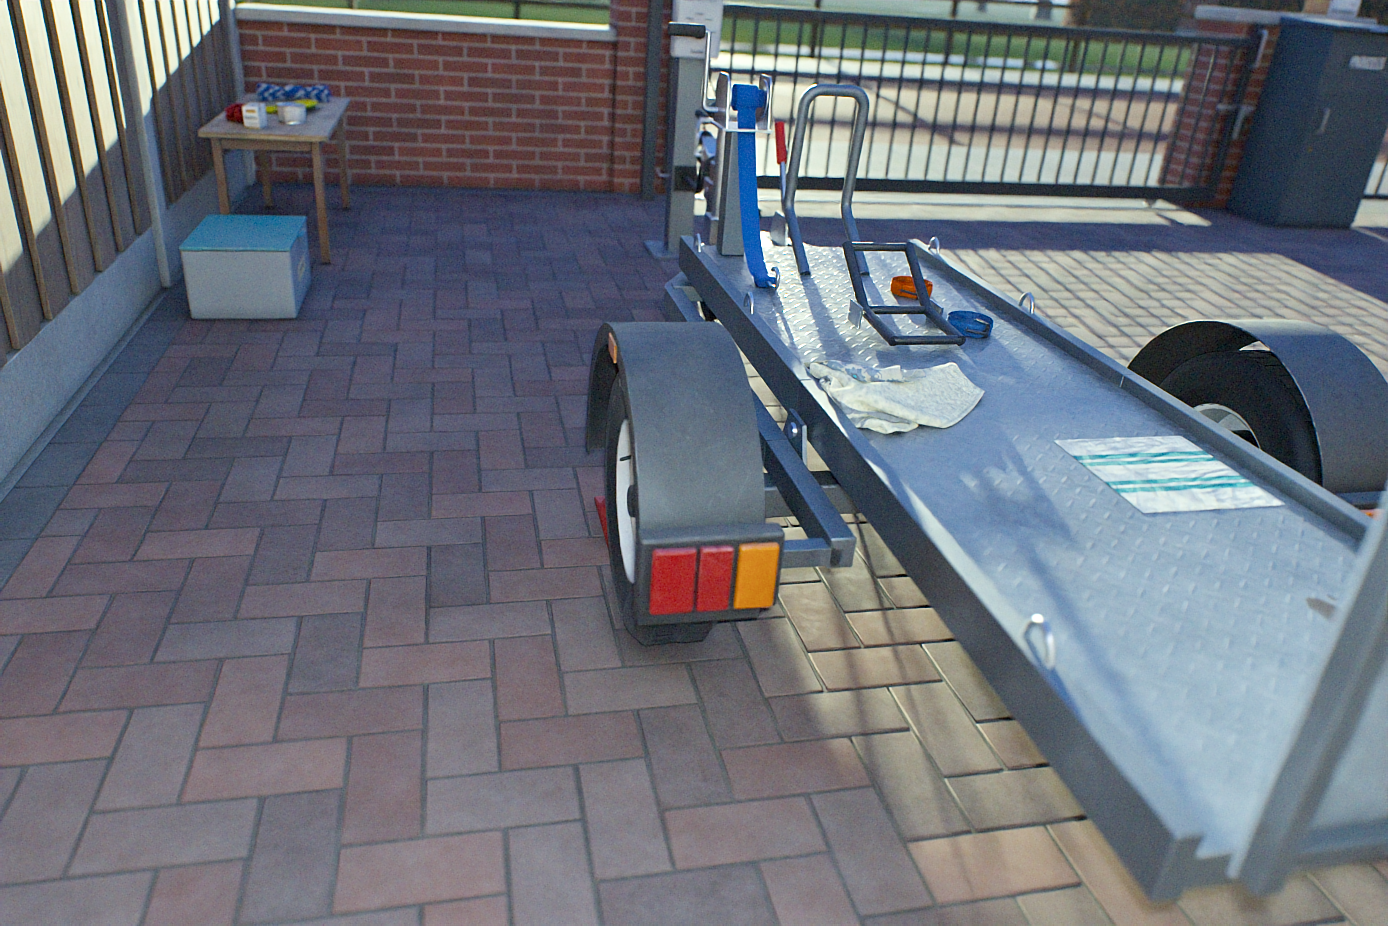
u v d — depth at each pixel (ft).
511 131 15.856
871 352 6.298
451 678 5.239
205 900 3.937
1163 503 4.667
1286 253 15.931
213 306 9.757
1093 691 3.372
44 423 7.447
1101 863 4.419
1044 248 15.057
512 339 9.907
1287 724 3.287
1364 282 14.522
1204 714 3.304
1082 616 3.776
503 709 5.051
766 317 6.790
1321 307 13.121
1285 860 2.541
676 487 4.549
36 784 4.404
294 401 8.222
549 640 5.584
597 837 4.353
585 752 4.816
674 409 4.657
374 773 4.601
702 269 7.638
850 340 6.479
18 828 4.186
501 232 13.667
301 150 11.141
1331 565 4.260
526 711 5.050
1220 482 4.921
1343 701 2.310
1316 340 5.789
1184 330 6.477
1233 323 5.947
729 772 4.762
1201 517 4.577
